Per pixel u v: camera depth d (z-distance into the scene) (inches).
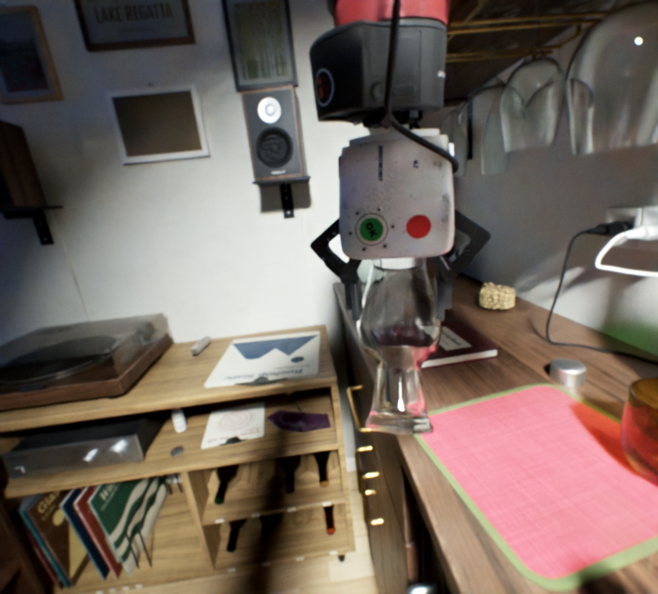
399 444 16.20
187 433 42.48
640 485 12.60
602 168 24.27
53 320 47.82
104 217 44.78
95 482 36.49
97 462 37.31
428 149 9.95
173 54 40.58
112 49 39.61
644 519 11.36
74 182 43.33
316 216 47.25
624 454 14.04
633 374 19.58
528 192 32.38
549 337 24.11
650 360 20.48
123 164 43.29
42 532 38.82
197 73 41.33
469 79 33.15
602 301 25.64
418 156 10.35
